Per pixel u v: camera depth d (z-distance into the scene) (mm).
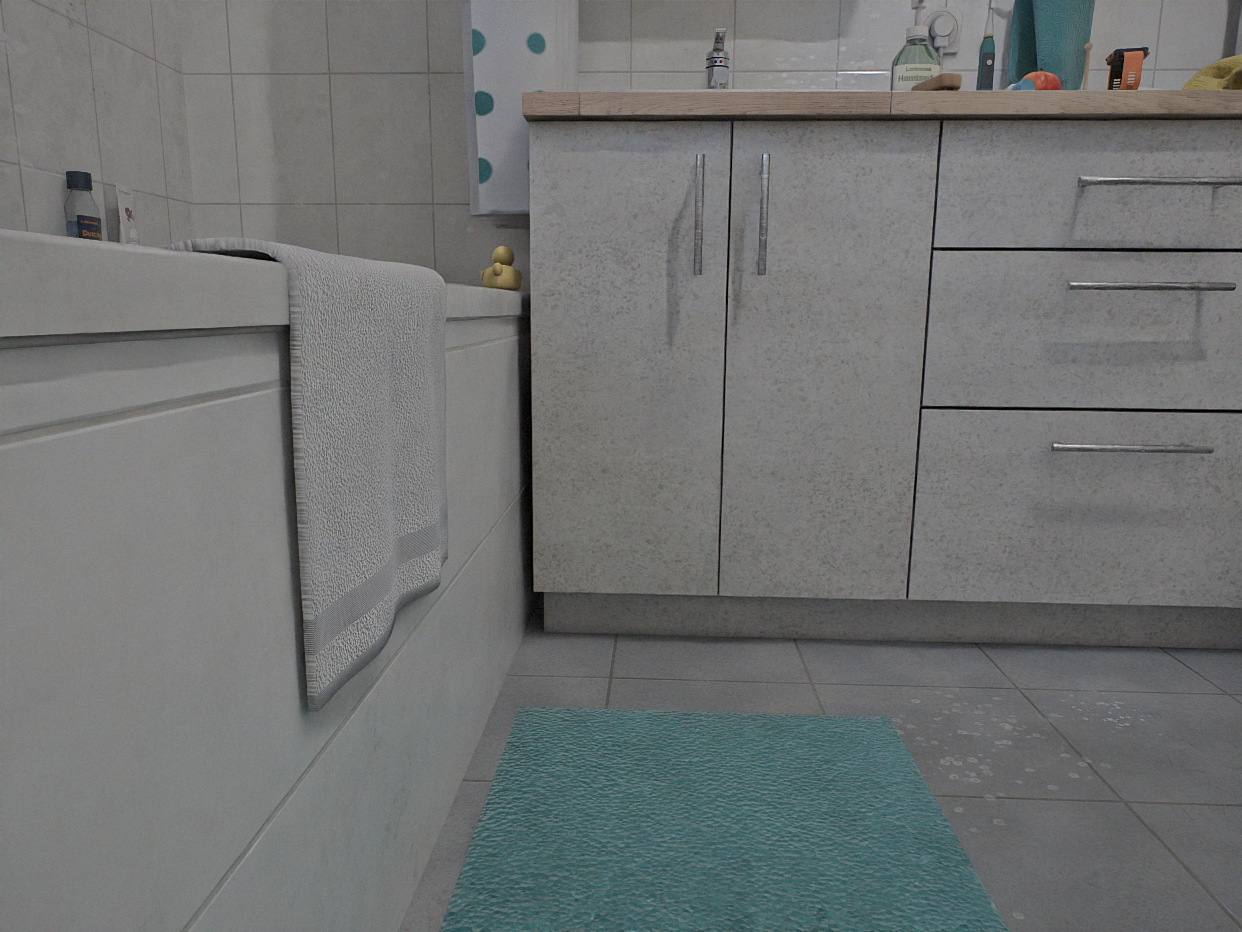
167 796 403
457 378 966
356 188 1781
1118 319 1299
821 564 1389
